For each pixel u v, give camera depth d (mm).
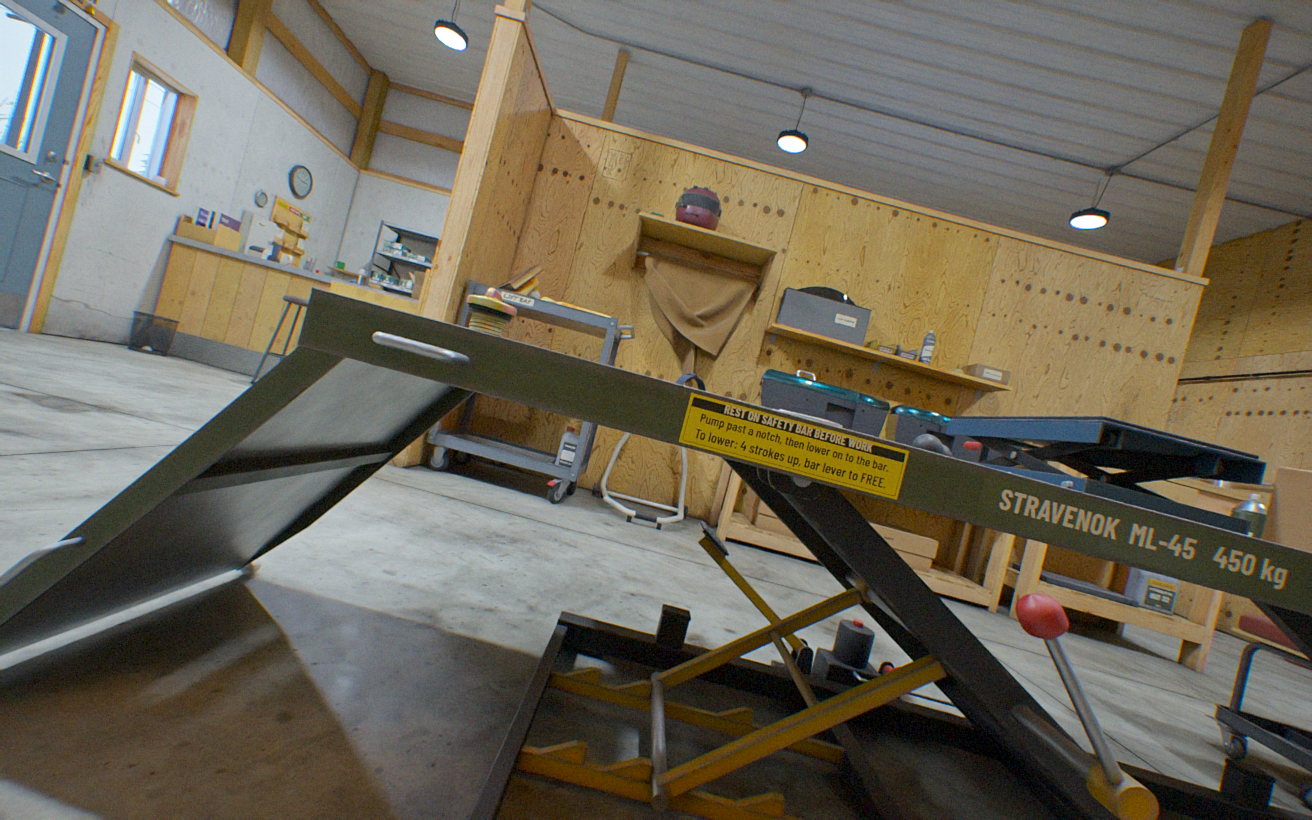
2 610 599
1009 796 1045
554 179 3267
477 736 805
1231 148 3297
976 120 4705
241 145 4927
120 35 3830
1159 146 4464
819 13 4017
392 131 6772
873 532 591
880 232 3273
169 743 661
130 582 797
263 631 932
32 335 3654
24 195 3537
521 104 2750
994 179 5498
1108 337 3276
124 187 4077
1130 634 3305
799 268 3270
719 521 2879
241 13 4780
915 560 2870
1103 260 3269
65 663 753
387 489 2061
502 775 668
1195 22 3436
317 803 626
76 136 3716
